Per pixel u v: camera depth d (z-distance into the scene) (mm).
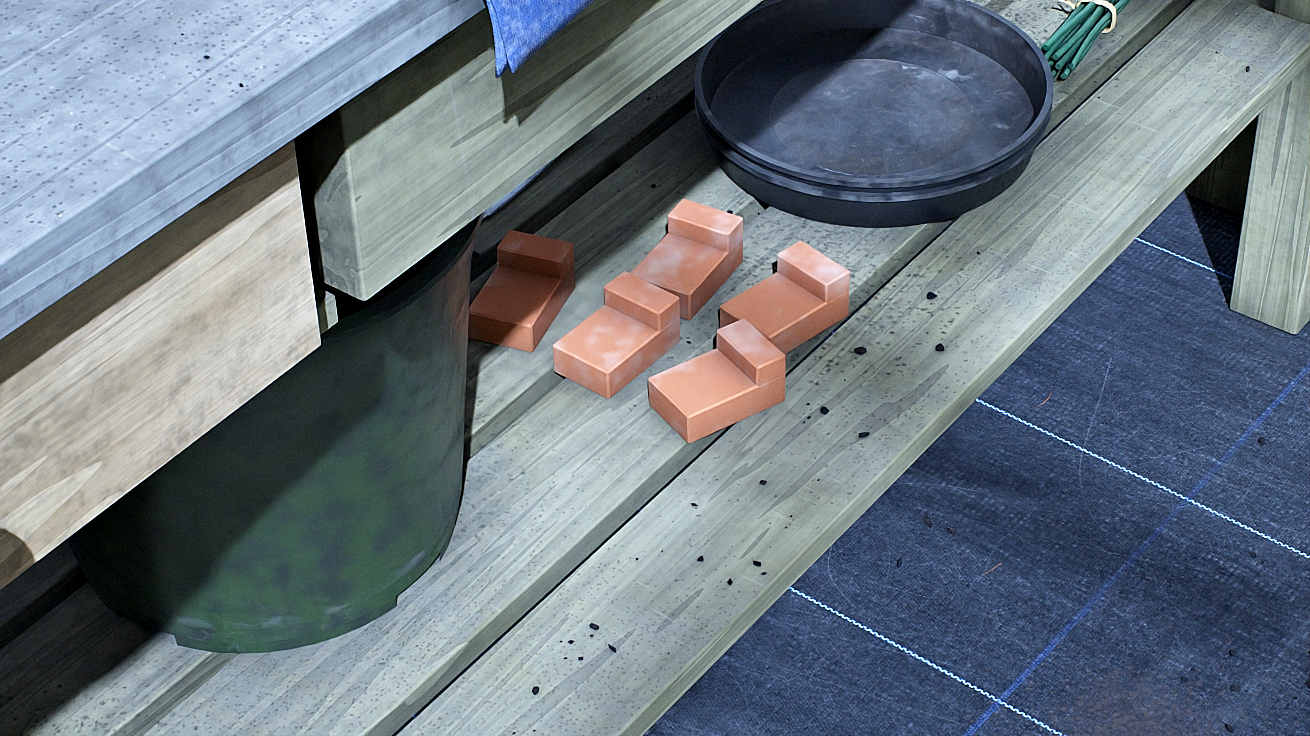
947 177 1650
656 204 1707
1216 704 1731
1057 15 1875
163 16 883
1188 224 2143
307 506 1324
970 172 1656
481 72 1005
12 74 857
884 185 1646
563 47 1045
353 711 1365
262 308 940
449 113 998
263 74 854
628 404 1552
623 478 1501
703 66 1754
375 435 1319
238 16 882
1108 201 1699
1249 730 1712
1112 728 1715
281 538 1334
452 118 1000
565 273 1615
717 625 1408
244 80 851
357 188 968
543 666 1388
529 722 1357
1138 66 1822
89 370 875
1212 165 2141
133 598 1387
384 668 1389
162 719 1364
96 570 1396
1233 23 1862
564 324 1612
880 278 1658
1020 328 1600
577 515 1478
